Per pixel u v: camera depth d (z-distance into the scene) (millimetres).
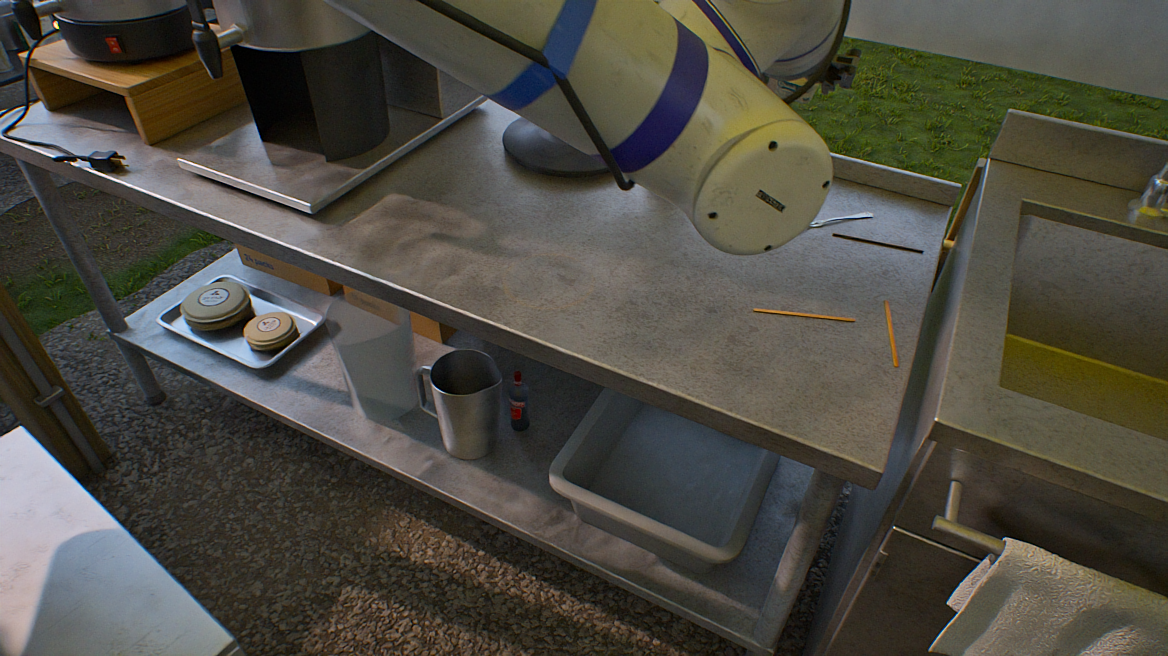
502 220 1168
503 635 1444
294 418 1533
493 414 1404
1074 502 729
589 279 1057
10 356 1464
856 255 1122
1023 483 744
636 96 410
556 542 1327
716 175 454
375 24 367
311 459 1758
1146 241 1028
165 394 1896
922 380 1000
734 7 545
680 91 421
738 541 1191
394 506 1664
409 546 1588
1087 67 1094
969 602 769
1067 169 1120
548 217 1179
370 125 1246
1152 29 1030
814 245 1140
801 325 992
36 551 708
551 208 1199
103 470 1716
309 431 1522
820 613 1273
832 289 1055
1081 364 1153
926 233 1175
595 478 1432
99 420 1831
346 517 1639
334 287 1843
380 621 1458
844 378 917
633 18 398
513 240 1126
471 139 1376
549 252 1105
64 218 1516
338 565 1549
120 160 1260
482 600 1498
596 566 1294
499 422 1458
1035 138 1116
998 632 777
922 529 847
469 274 1057
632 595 1516
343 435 1502
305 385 1606
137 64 1322
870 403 885
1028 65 1131
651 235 1148
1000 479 754
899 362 942
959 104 3459
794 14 546
